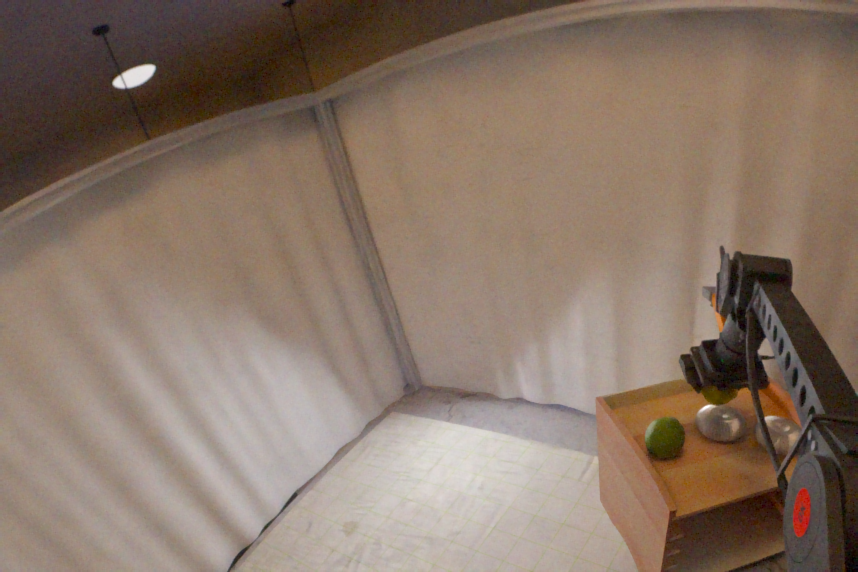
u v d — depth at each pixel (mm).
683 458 685
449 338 1178
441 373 1312
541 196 741
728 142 511
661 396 786
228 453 904
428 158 734
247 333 824
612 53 449
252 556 1014
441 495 1046
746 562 801
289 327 919
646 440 670
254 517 1039
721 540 837
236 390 869
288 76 2438
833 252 578
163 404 718
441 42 473
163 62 1363
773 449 283
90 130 1635
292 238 812
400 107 636
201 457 845
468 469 1090
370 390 1238
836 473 183
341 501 1085
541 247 844
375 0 1712
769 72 388
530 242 841
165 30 1031
